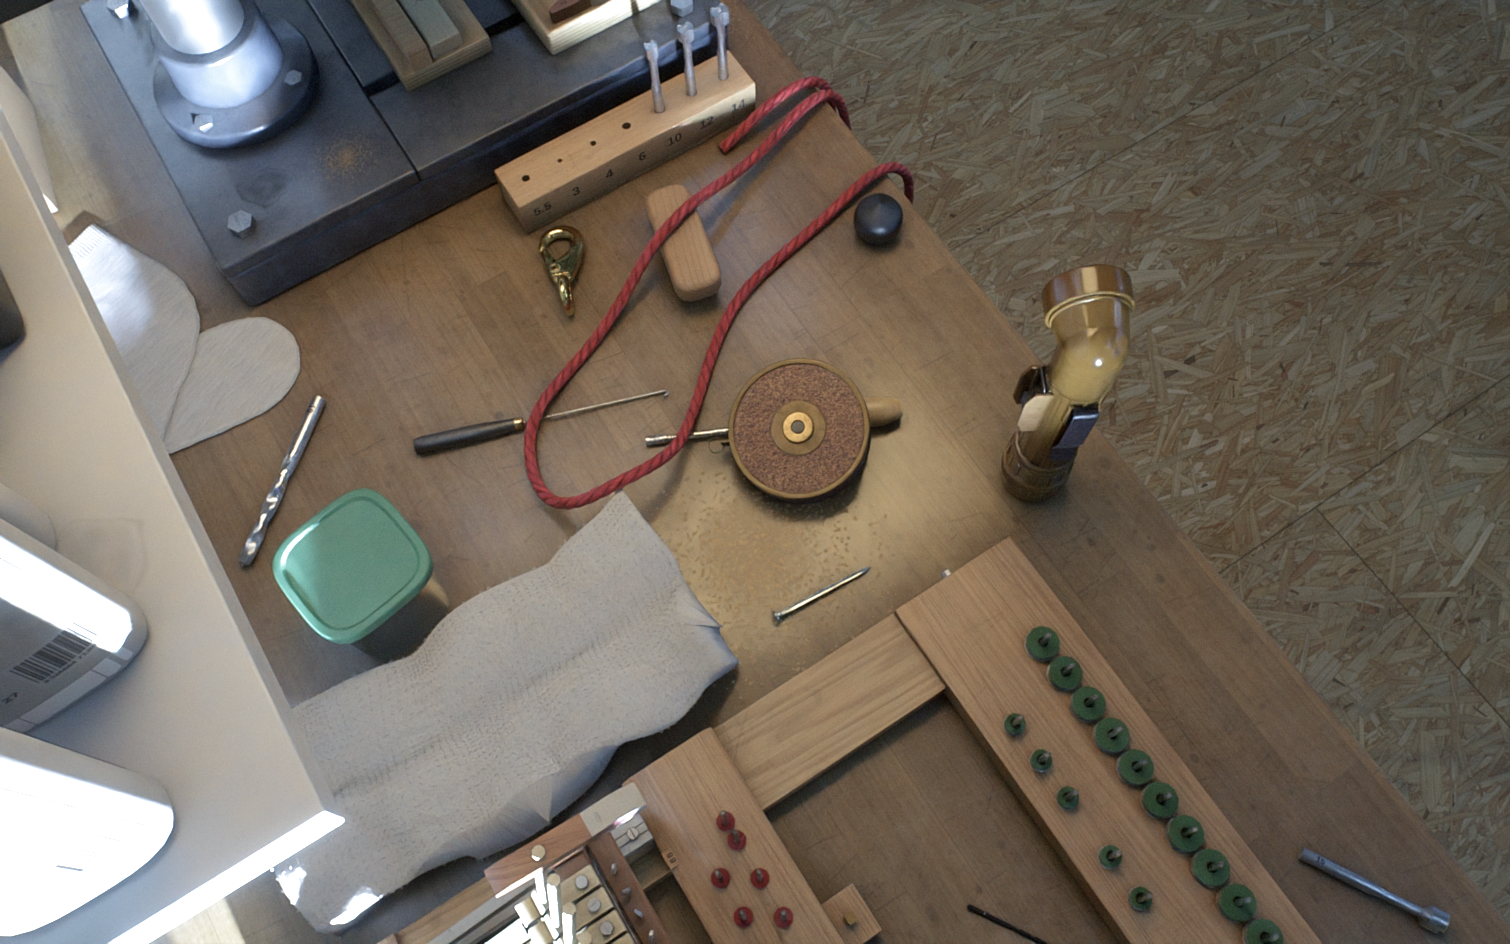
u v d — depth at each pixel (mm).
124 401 426
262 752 377
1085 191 2018
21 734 306
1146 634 796
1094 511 831
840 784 762
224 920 738
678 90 936
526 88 915
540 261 920
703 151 957
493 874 477
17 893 325
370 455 859
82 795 318
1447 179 2013
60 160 966
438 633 760
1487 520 1776
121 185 955
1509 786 1626
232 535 837
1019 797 749
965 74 2120
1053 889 735
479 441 861
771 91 979
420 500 844
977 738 765
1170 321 1918
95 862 339
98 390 428
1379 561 1755
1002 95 2101
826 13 2181
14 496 387
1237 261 1959
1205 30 2148
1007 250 1976
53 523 409
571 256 903
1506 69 2100
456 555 828
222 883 367
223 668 388
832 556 822
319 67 926
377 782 724
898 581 814
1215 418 1850
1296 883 733
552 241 927
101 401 427
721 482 845
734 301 892
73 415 425
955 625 776
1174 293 1938
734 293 905
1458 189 2005
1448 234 1971
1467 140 2043
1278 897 707
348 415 872
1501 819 1610
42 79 999
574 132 922
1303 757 763
